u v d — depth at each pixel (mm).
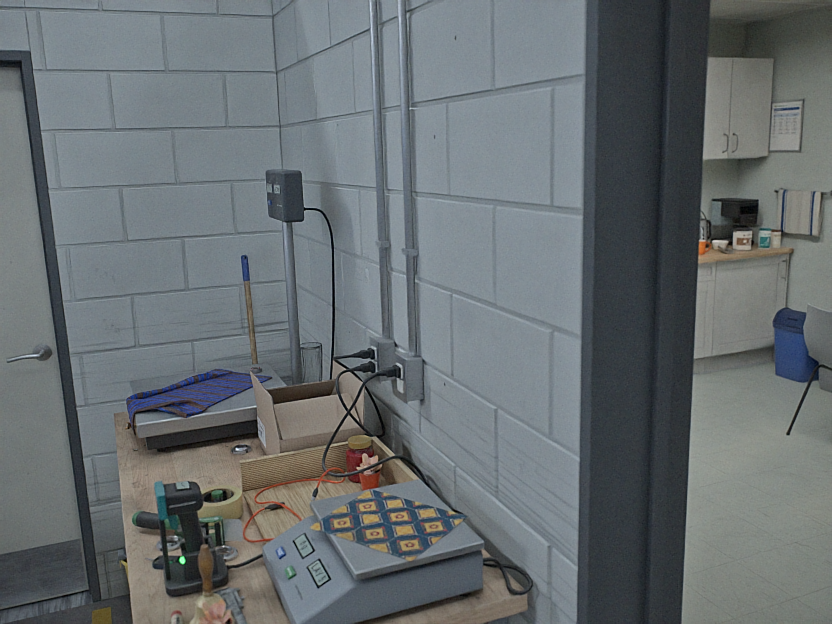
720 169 6168
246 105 2940
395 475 1877
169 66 2811
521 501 1494
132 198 2844
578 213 1220
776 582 3052
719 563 3201
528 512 1472
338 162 2351
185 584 1484
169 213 2904
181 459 2151
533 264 1354
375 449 2003
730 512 3636
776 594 2971
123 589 3097
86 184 2775
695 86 1203
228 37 2872
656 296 1247
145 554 1644
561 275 1275
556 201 1265
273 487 1926
